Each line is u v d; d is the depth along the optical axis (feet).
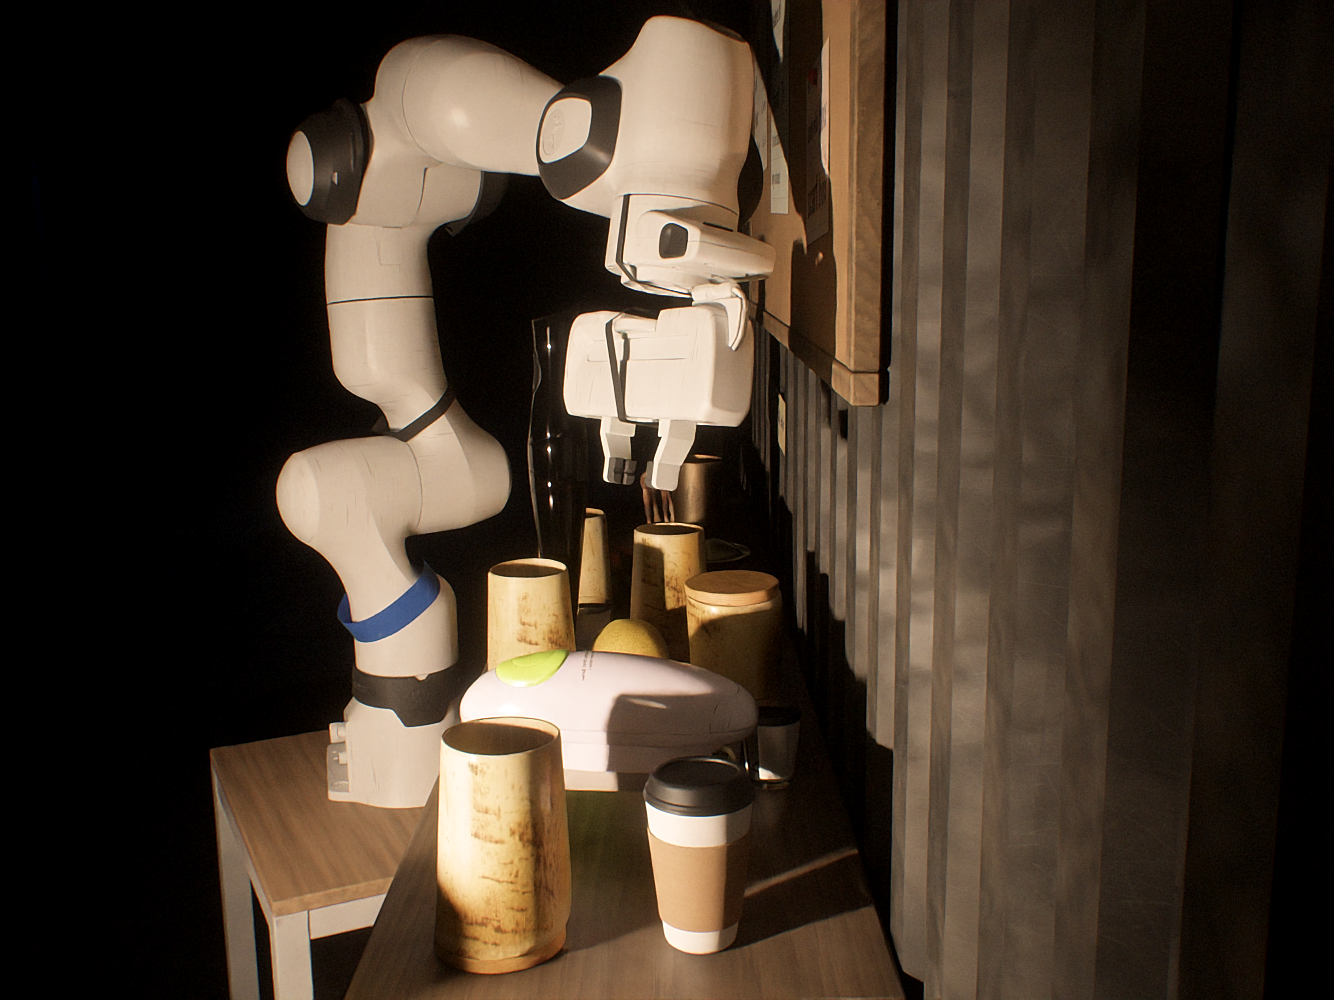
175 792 11.337
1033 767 1.699
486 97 3.693
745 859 2.604
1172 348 1.233
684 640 4.415
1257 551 0.986
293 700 13.578
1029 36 1.586
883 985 2.502
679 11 16.921
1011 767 1.718
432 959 2.617
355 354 4.472
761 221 5.269
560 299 39.947
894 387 2.694
